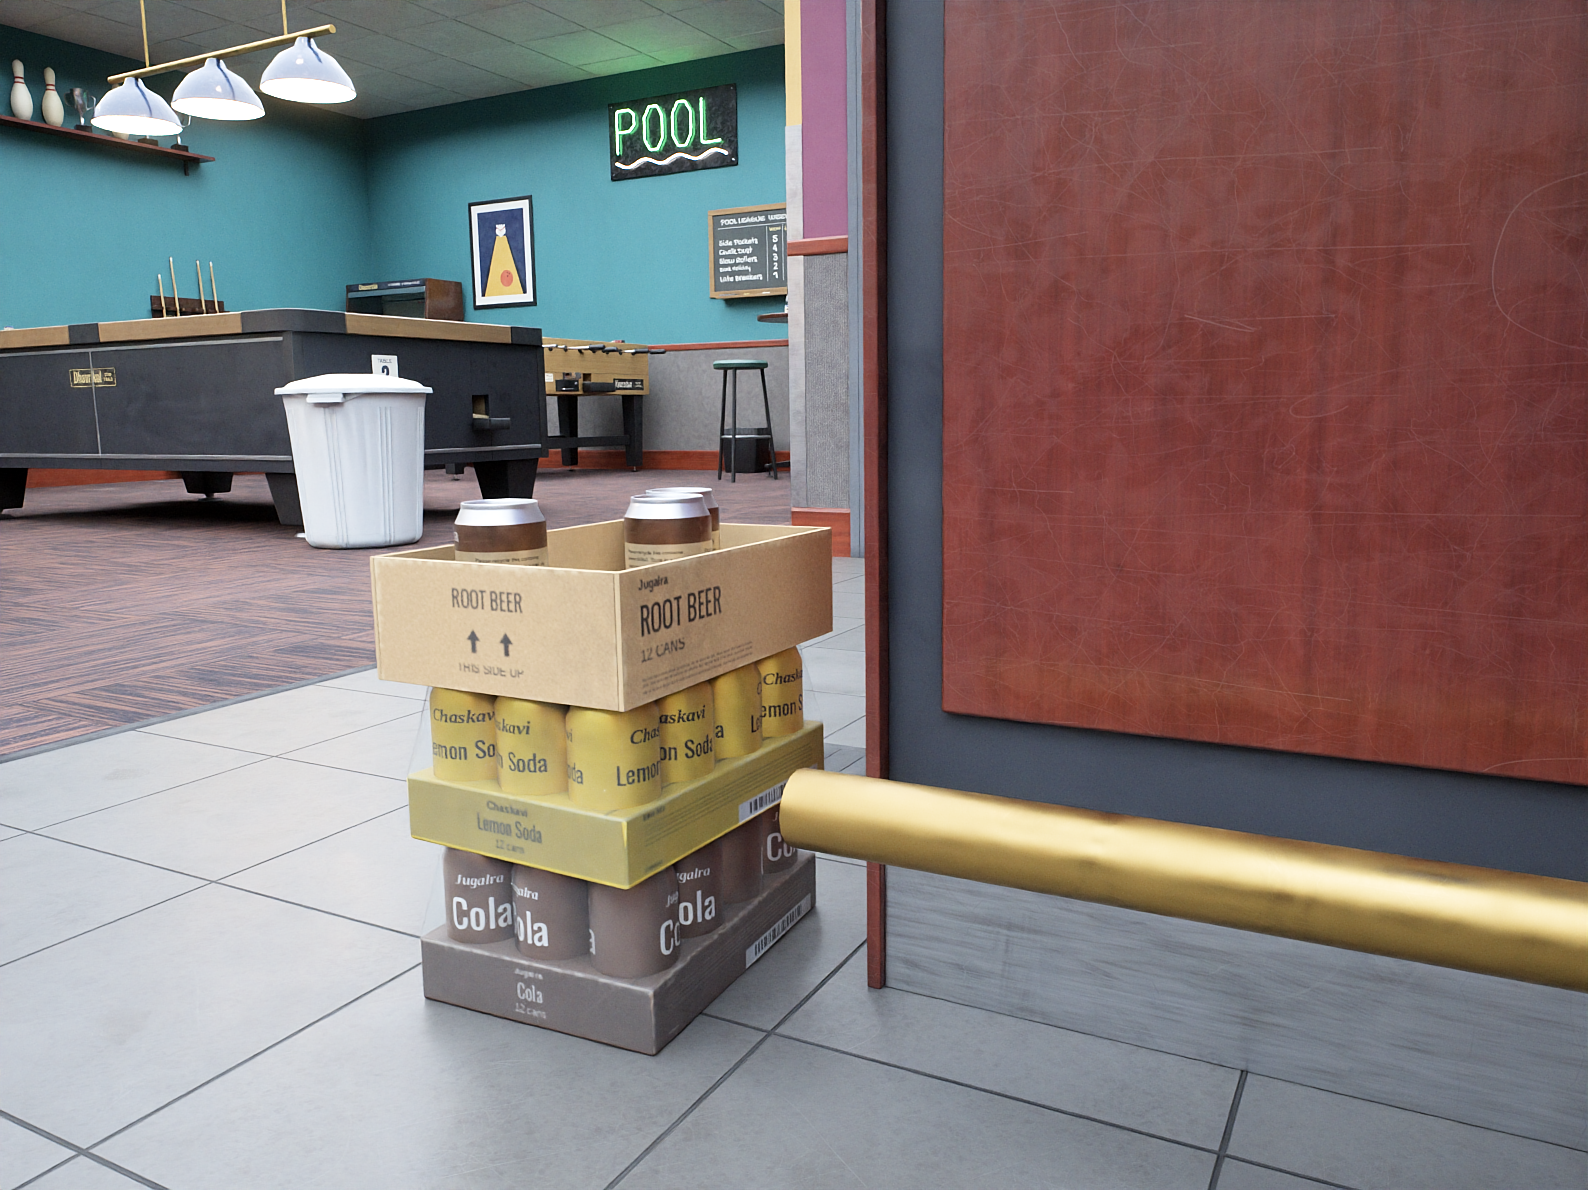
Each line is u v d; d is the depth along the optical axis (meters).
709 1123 0.726
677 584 0.793
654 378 8.803
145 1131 0.726
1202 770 0.769
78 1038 0.837
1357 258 0.678
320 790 1.383
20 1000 0.892
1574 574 0.649
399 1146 0.708
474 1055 0.807
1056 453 0.776
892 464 0.843
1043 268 0.764
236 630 2.428
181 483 7.909
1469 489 0.667
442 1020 0.854
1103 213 0.741
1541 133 0.629
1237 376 0.717
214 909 1.053
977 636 0.819
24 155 7.495
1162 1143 0.700
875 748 0.862
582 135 8.813
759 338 8.339
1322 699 0.719
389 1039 0.829
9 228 7.440
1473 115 0.643
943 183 0.789
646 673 0.767
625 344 8.304
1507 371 0.651
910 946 0.880
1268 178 0.694
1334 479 0.699
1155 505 0.750
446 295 9.364
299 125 9.278
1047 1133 0.712
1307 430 0.703
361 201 9.851
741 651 0.873
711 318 8.501
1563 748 0.663
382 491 3.848
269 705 1.793
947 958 0.867
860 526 3.441
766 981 0.906
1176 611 0.753
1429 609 0.685
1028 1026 0.835
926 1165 0.683
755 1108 0.741
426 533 4.353
